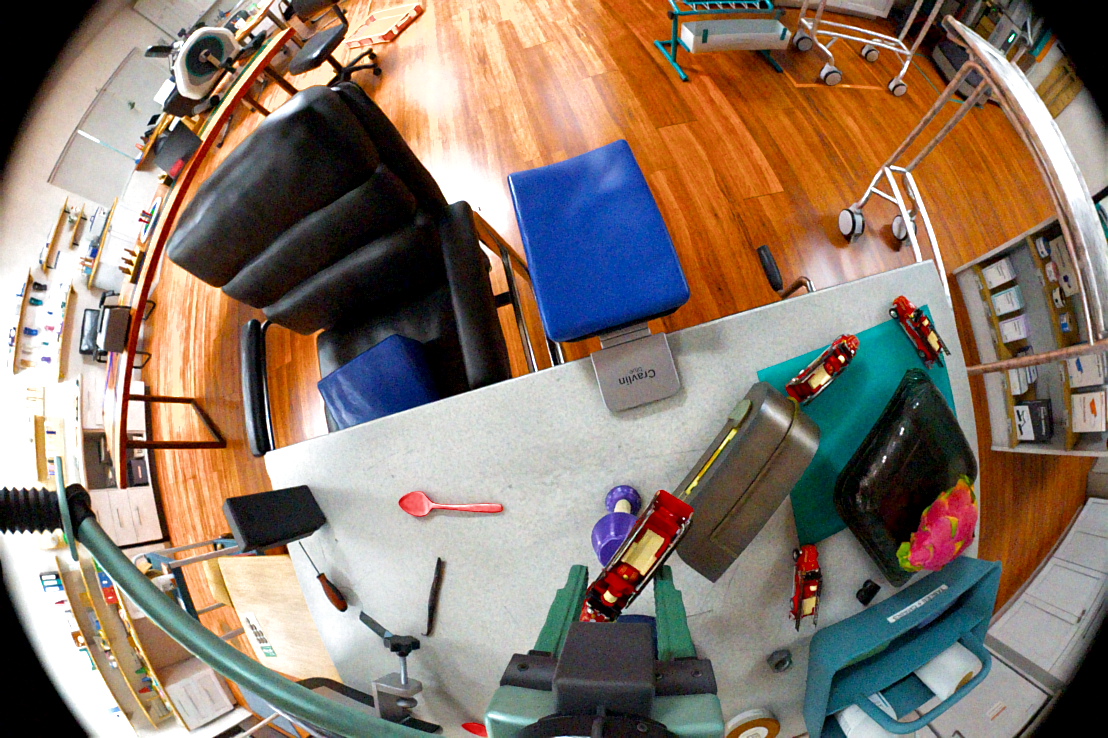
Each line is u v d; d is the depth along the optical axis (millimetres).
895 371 344
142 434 1777
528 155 1304
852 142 1041
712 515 301
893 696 231
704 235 1139
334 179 411
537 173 420
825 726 259
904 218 749
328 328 857
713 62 1198
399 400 657
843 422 356
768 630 344
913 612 241
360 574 460
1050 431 435
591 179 408
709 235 1136
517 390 439
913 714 463
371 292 680
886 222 993
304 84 1851
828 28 1087
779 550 357
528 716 83
